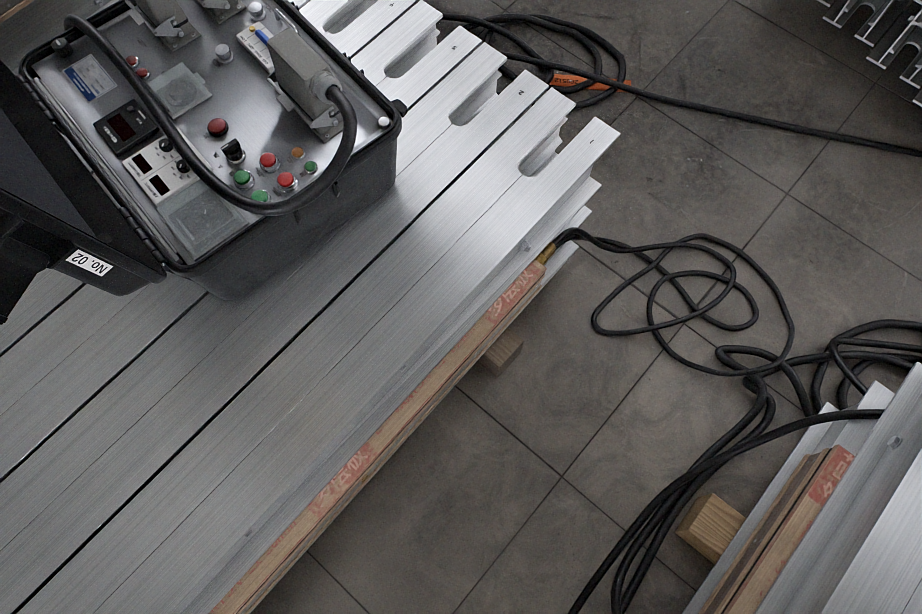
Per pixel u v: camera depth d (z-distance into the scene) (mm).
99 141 971
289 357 1027
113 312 1056
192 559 919
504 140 1175
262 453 973
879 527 885
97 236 888
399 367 1021
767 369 1520
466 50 1251
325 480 1126
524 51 1937
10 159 828
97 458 971
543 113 1196
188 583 908
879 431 1114
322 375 1017
